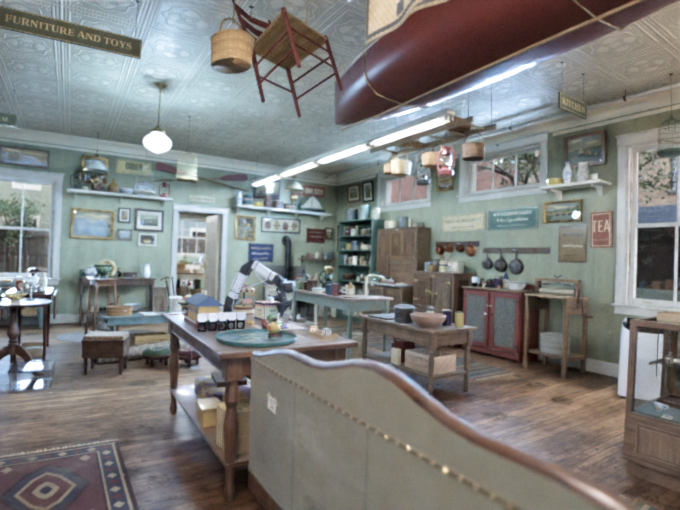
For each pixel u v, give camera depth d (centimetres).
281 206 870.8
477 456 83.0
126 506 194.8
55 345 524.0
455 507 86.8
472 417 332.6
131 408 324.2
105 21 336.6
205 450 259.9
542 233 546.7
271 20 333.6
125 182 737.9
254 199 867.1
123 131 654.3
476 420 326.3
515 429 309.0
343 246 895.1
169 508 196.4
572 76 408.7
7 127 633.2
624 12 189.1
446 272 626.3
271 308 303.5
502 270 591.3
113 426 288.0
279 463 158.4
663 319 239.0
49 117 587.9
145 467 234.2
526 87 441.6
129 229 742.5
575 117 505.9
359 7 312.1
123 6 315.3
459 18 221.6
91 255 710.6
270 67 419.5
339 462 124.2
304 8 315.8
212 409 248.0
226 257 837.3
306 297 570.2
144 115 575.6
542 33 212.7
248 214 860.6
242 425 215.3
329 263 964.1
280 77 442.9
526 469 73.9
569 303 459.6
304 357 147.9
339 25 338.3
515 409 352.9
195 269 970.7
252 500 207.3
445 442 90.2
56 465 228.1
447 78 273.3
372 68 294.2
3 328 615.1
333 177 958.2
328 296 513.4
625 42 338.3
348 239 901.6
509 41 223.2
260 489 174.2
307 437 140.9
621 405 365.2
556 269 528.8
